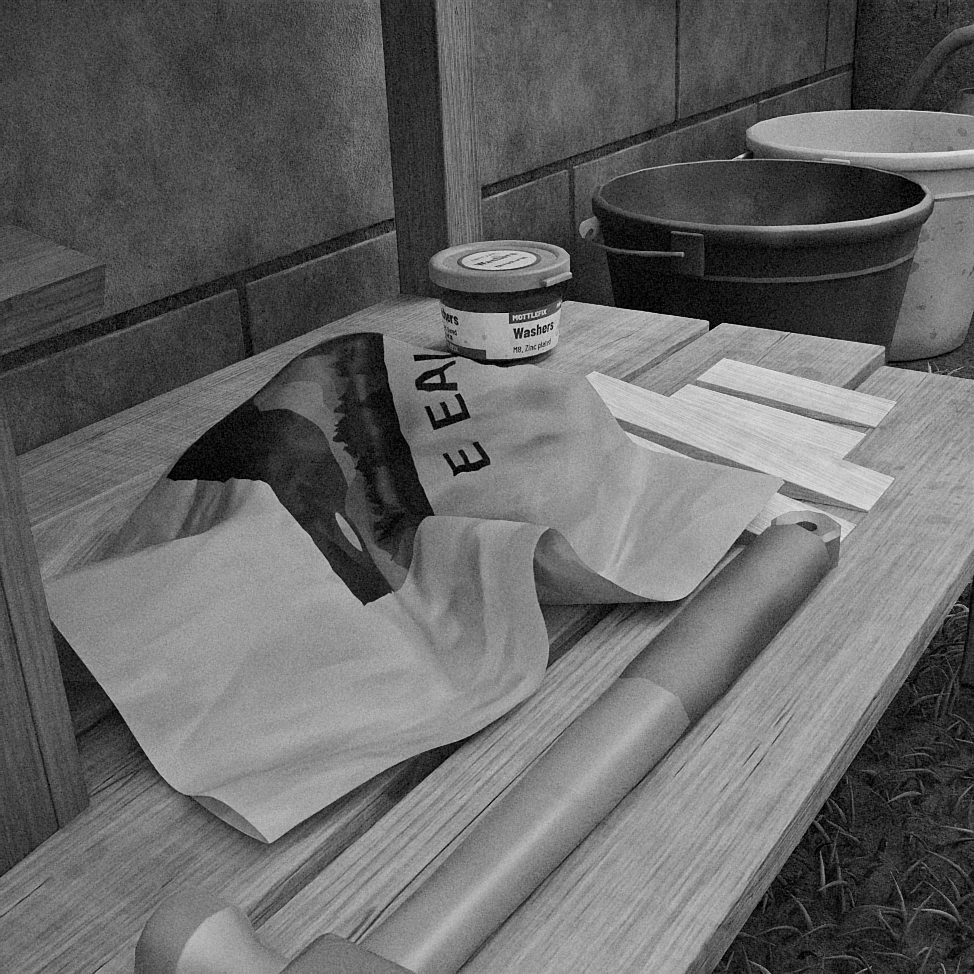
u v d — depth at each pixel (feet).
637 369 2.545
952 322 4.430
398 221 3.019
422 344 2.720
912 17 5.737
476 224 3.045
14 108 2.359
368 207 3.266
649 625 1.646
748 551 1.645
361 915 1.193
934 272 4.273
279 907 1.256
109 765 1.420
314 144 3.054
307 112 3.012
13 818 1.260
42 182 2.444
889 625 1.620
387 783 1.377
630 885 1.215
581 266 4.217
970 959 1.987
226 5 2.737
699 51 4.628
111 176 2.577
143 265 2.693
